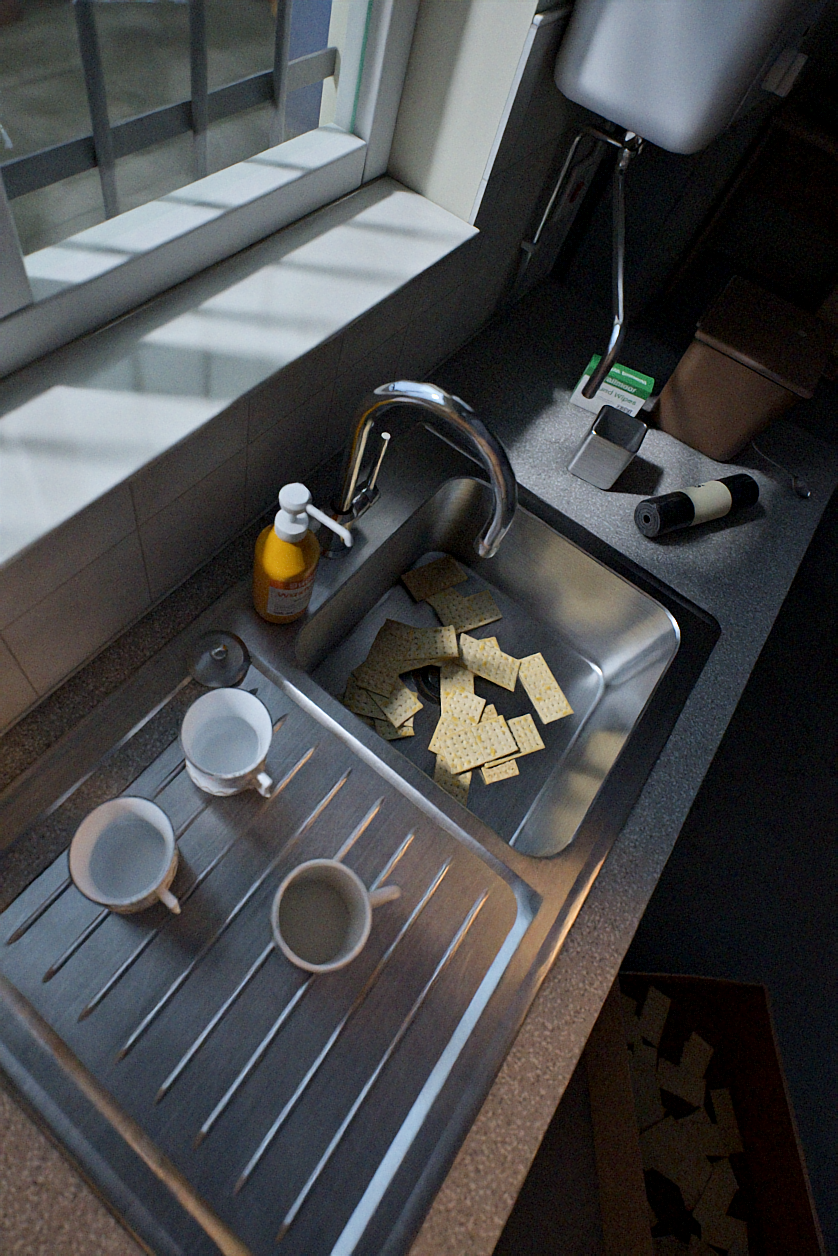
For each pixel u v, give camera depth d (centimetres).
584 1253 122.8
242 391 62.8
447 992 62.1
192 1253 49.9
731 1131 135.5
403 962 62.8
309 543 68.8
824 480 108.4
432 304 90.2
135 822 62.4
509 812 88.6
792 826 173.6
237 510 80.3
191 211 67.3
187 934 61.1
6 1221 49.4
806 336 97.5
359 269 75.8
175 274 67.8
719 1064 142.1
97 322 63.4
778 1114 127.7
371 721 91.8
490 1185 55.0
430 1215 53.4
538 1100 58.5
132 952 59.6
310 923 62.4
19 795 64.3
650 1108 134.3
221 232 69.4
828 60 260.8
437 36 73.8
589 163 103.6
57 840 63.0
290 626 78.5
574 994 63.4
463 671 97.1
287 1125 55.2
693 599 91.0
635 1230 115.5
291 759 71.0
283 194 73.6
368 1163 54.8
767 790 177.8
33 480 53.8
